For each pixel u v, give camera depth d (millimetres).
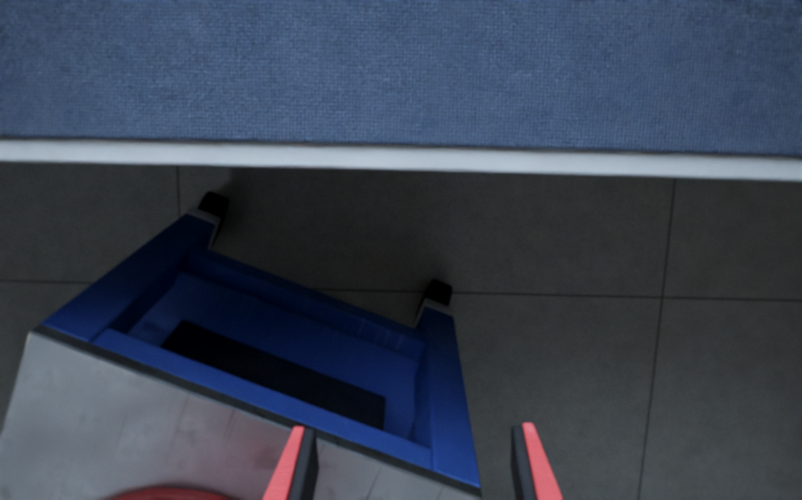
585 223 966
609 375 1016
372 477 533
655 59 336
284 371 752
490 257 978
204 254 778
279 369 751
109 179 959
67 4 332
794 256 974
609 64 336
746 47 334
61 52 337
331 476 533
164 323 772
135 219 971
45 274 990
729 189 953
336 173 954
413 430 812
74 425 526
